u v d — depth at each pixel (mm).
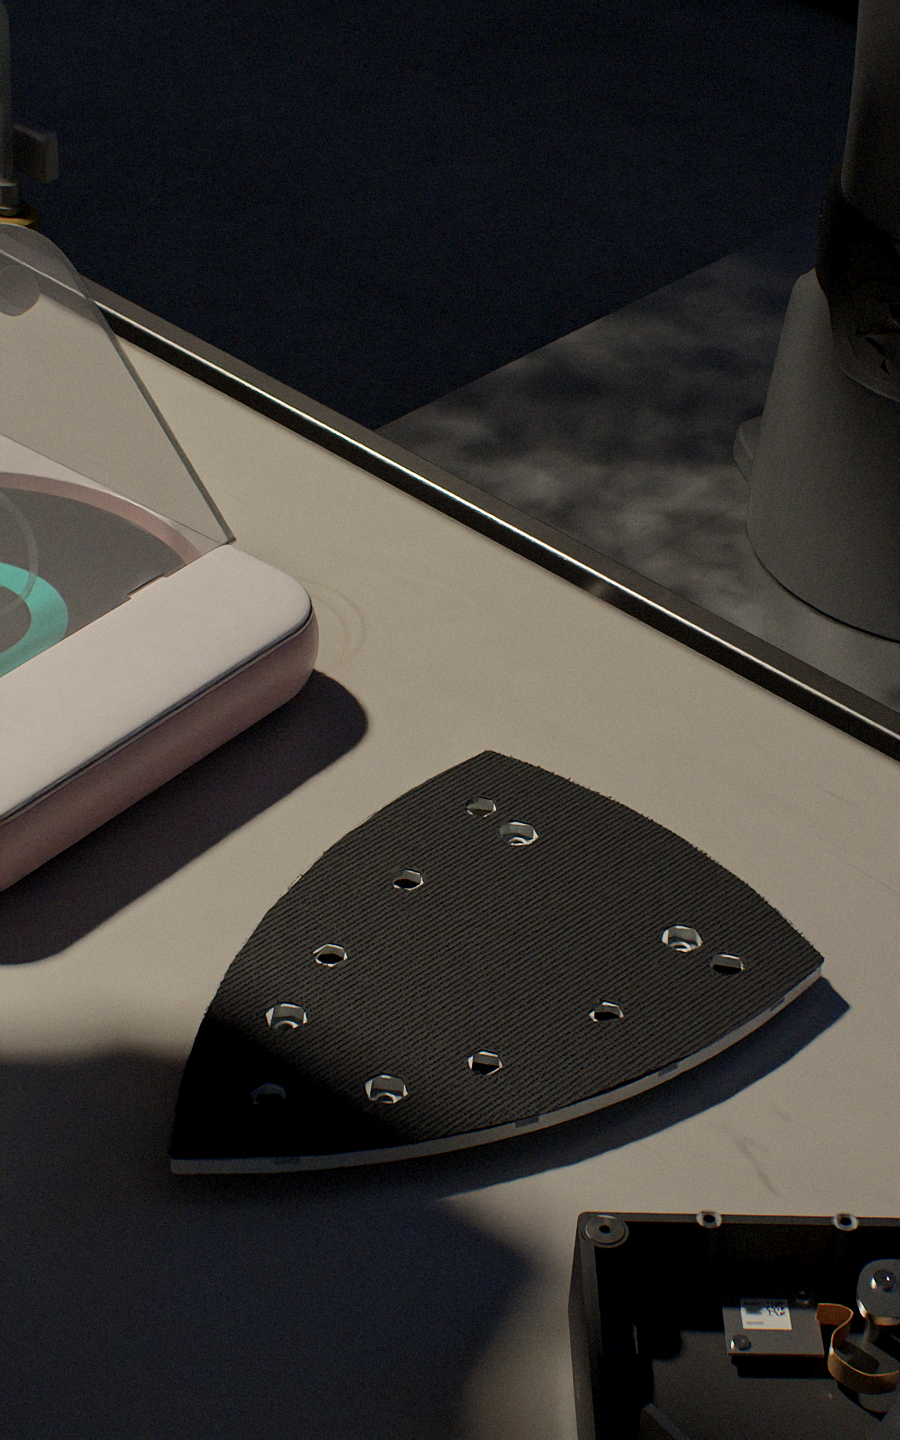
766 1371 578
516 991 661
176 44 2982
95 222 2670
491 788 719
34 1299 594
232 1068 637
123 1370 580
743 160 2846
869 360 1044
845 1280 594
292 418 914
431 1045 646
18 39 2970
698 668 780
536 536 863
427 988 661
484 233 2696
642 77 2983
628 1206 624
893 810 737
